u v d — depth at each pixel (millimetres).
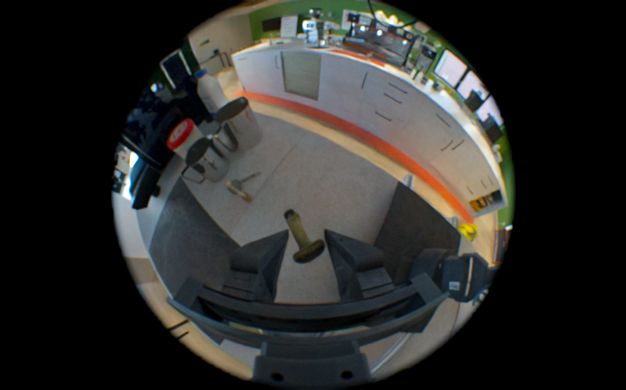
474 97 549
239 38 2341
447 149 957
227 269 243
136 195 162
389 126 1311
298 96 1661
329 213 307
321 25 817
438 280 142
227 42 2124
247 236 279
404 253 232
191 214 282
